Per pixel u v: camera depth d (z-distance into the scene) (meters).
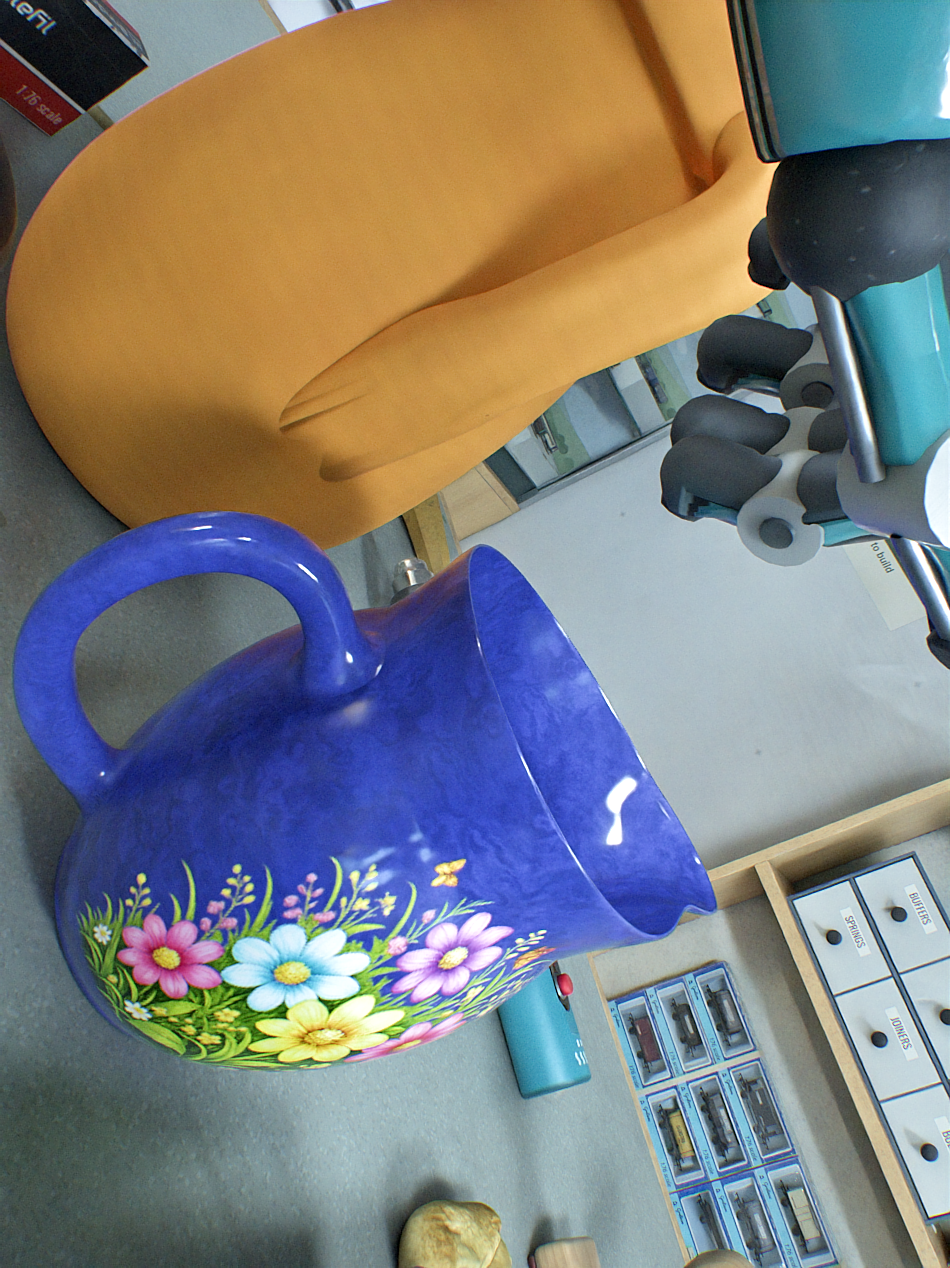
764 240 0.122
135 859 0.203
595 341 0.257
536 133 0.258
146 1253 0.212
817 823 1.782
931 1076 1.386
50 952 0.224
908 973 1.442
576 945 0.201
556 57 0.255
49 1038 0.214
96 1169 0.210
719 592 2.017
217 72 0.280
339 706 0.198
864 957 1.473
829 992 1.475
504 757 0.181
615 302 0.247
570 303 0.248
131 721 0.287
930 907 1.461
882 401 0.079
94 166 0.279
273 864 0.190
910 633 1.835
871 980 1.458
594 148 0.259
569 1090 0.465
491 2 0.263
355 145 0.256
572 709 0.270
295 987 0.195
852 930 1.492
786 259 0.077
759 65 0.071
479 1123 0.371
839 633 1.888
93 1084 0.219
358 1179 0.290
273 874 0.190
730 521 0.117
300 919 0.190
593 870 0.260
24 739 0.246
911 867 1.490
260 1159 0.256
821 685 1.867
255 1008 0.199
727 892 1.678
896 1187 1.337
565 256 0.272
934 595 0.087
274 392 0.272
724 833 1.843
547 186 0.262
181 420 0.276
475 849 0.187
